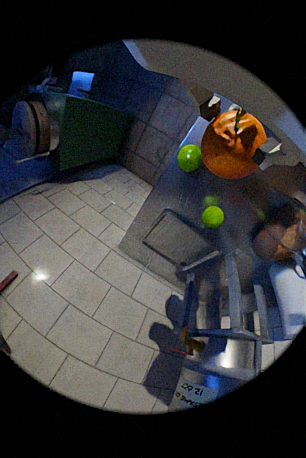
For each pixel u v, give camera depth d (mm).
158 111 770
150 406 192
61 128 431
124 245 539
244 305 380
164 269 529
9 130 304
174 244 402
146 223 401
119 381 241
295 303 153
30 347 199
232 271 282
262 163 60
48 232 464
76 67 614
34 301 294
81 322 330
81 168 846
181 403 109
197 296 572
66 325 301
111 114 624
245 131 63
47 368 183
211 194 260
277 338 187
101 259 513
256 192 210
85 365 242
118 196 849
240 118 63
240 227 273
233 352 153
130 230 457
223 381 112
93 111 501
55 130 416
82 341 291
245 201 232
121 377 253
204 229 324
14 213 419
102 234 595
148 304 477
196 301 588
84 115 477
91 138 647
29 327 237
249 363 122
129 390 225
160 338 398
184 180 268
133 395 214
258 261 302
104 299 416
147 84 647
